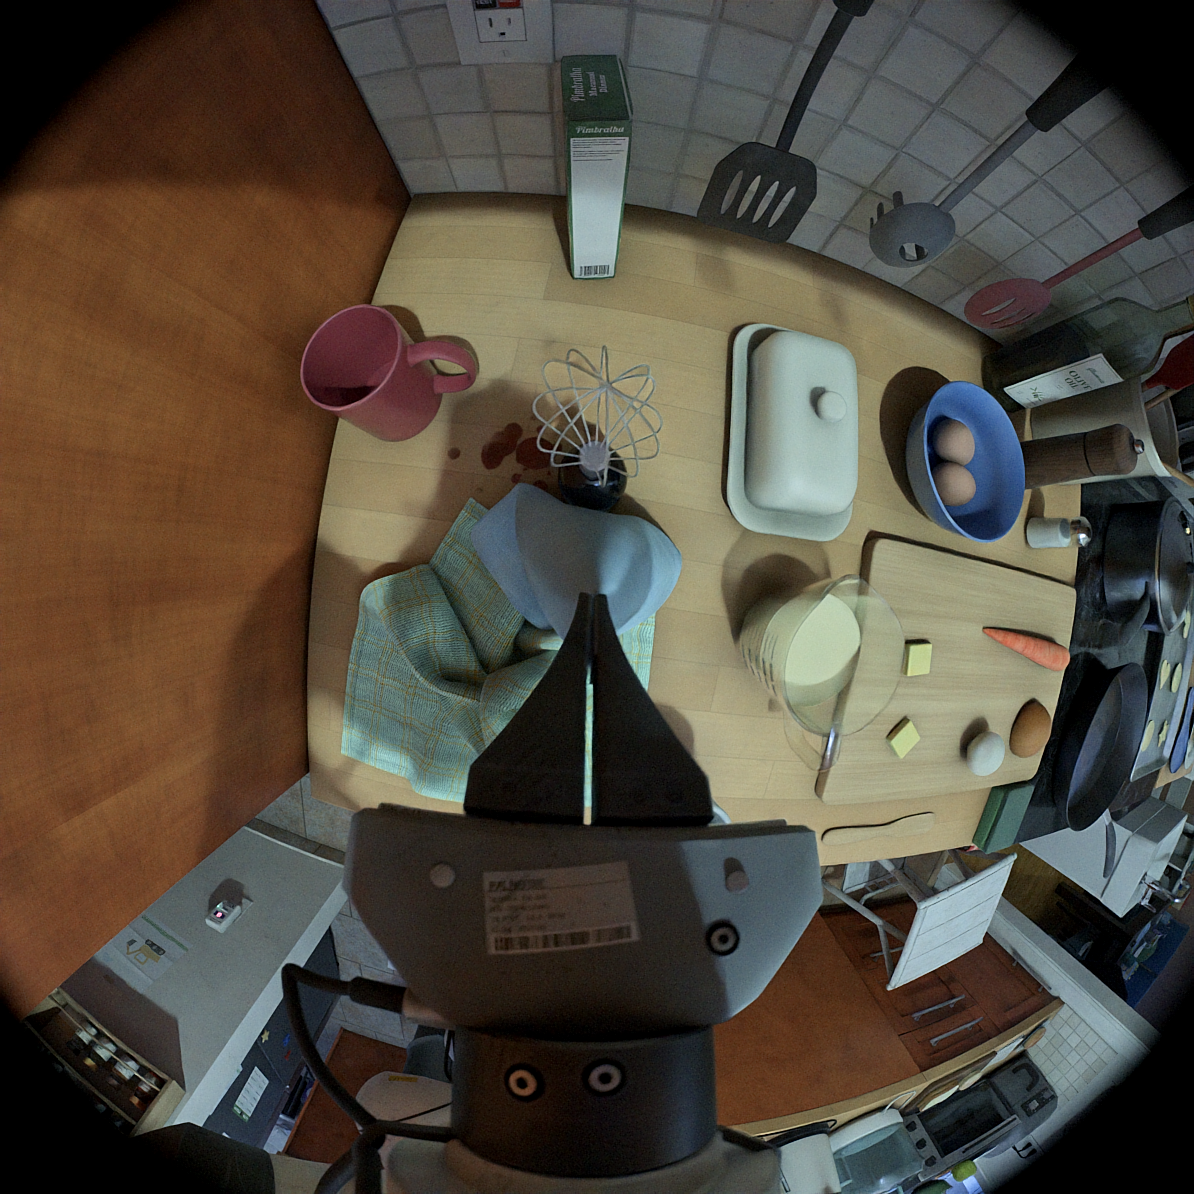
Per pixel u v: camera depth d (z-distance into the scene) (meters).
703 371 0.349
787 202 0.285
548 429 0.350
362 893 0.077
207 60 0.062
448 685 0.309
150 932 0.605
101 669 0.140
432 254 0.334
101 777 0.132
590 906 0.082
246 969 0.683
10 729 0.078
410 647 0.306
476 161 0.282
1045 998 0.575
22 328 0.059
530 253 0.337
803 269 0.343
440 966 0.068
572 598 0.205
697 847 0.094
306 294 0.252
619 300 0.343
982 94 0.095
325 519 0.350
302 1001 0.976
